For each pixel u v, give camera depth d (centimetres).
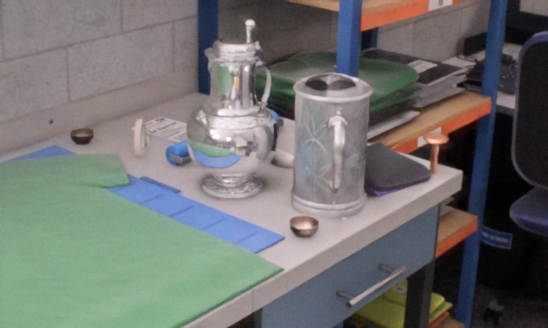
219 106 161.1
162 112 208.6
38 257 140.8
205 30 219.0
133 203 160.6
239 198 165.7
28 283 133.2
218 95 160.9
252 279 137.1
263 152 161.5
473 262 271.3
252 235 150.8
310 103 153.1
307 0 201.2
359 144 156.3
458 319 279.9
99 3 195.6
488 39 248.2
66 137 192.4
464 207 336.2
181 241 147.2
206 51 161.0
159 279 135.5
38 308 126.8
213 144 159.2
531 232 267.0
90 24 195.1
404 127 227.1
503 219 306.5
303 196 159.8
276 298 142.9
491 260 314.7
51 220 153.0
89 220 153.5
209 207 160.6
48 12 185.8
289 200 165.4
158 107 211.9
